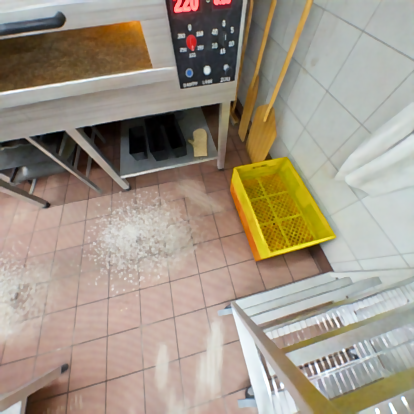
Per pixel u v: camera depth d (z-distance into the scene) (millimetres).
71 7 429
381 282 618
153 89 686
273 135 1034
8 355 849
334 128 722
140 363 829
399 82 478
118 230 1162
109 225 1181
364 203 668
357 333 316
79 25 461
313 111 812
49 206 1260
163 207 1240
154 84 671
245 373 804
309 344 296
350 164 586
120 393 779
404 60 456
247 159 1443
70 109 674
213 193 1288
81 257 1081
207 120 1697
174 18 516
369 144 506
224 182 1334
